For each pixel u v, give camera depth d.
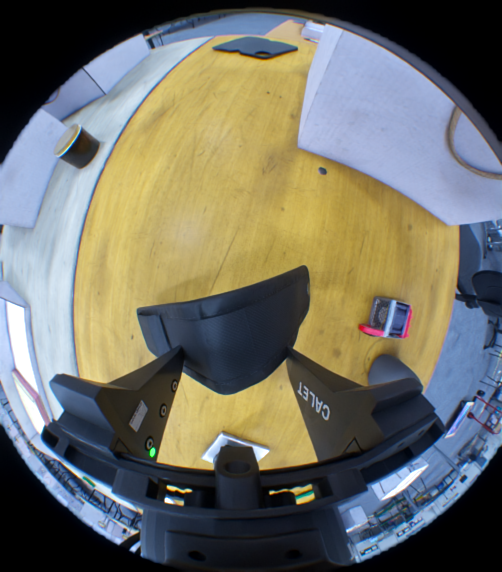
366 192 0.218
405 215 0.223
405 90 0.052
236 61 0.178
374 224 0.223
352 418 0.055
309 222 0.220
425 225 0.226
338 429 0.061
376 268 0.229
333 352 0.237
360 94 0.085
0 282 0.160
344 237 0.223
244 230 0.219
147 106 0.186
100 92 0.143
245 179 0.212
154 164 0.203
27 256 0.198
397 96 0.065
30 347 0.205
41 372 0.225
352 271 0.228
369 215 0.222
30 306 0.210
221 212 0.215
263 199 0.216
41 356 0.222
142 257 0.216
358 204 0.220
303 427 0.249
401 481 0.518
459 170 0.097
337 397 0.065
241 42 0.153
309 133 0.172
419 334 0.243
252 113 0.200
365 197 0.219
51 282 0.210
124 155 0.197
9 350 0.196
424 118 0.070
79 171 0.192
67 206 0.198
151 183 0.207
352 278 0.229
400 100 0.067
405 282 0.233
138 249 0.215
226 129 0.202
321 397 0.077
